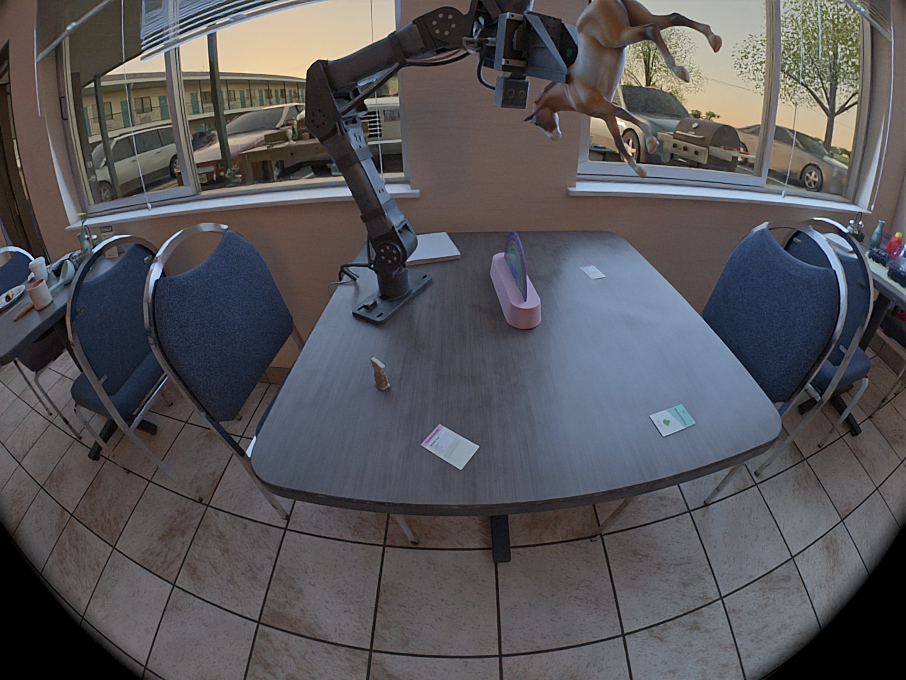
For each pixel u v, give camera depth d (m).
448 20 0.394
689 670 0.276
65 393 1.012
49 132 0.808
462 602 0.603
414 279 0.710
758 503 0.661
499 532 0.763
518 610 0.570
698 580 0.517
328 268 1.092
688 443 0.320
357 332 0.566
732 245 1.029
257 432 0.651
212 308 0.617
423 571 0.691
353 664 0.416
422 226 1.023
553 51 0.301
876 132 0.760
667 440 0.332
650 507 0.791
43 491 0.493
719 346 0.467
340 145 0.526
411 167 0.943
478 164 0.937
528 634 0.501
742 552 0.536
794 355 0.501
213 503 0.792
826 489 0.561
